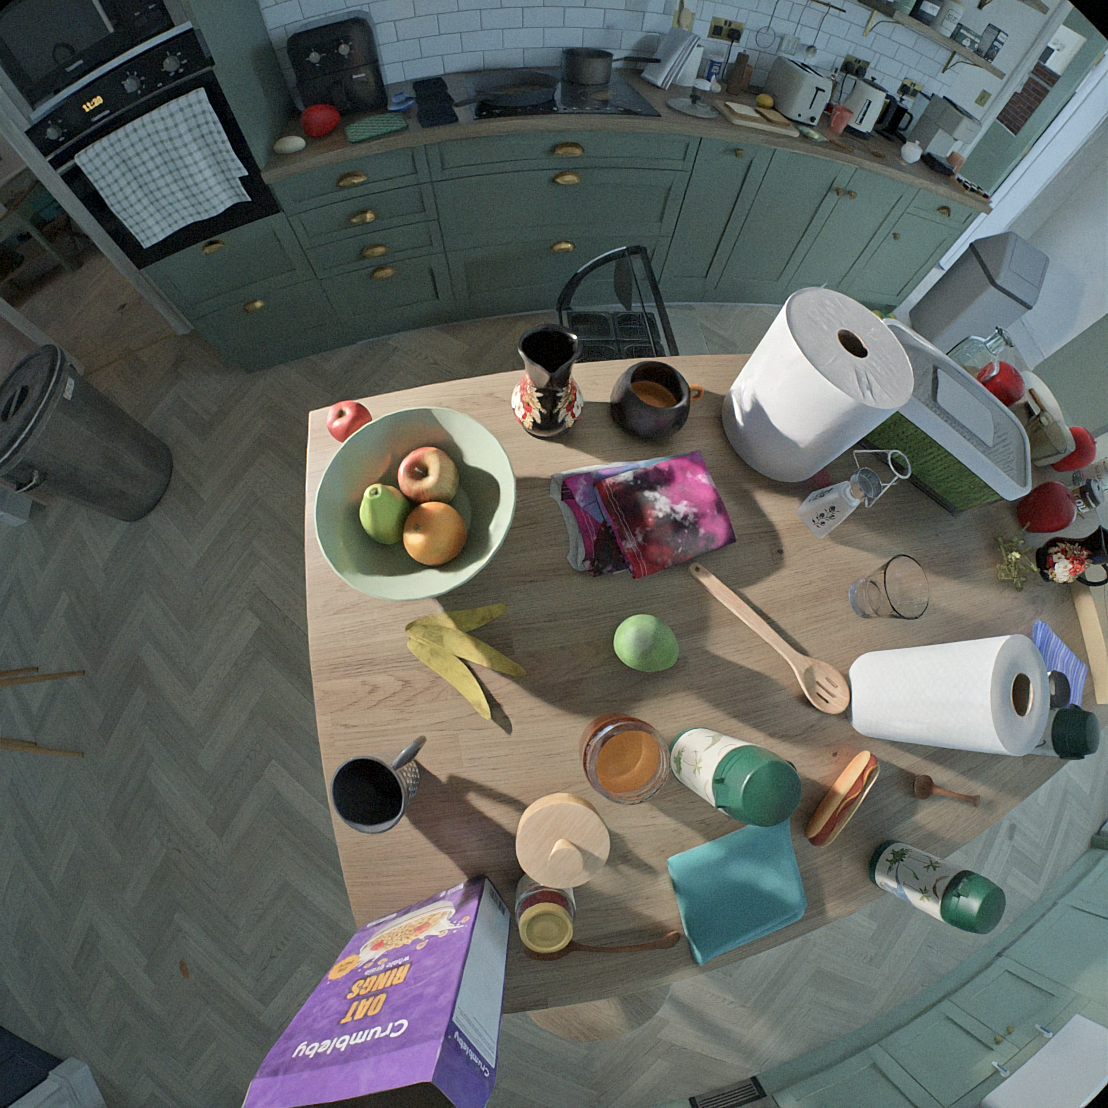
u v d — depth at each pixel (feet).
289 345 5.059
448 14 2.578
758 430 1.666
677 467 1.769
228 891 3.684
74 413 3.184
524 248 4.446
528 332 1.455
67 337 6.104
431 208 3.688
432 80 3.117
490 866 1.421
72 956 3.032
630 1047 3.284
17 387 2.786
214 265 3.513
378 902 1.363
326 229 3.612
